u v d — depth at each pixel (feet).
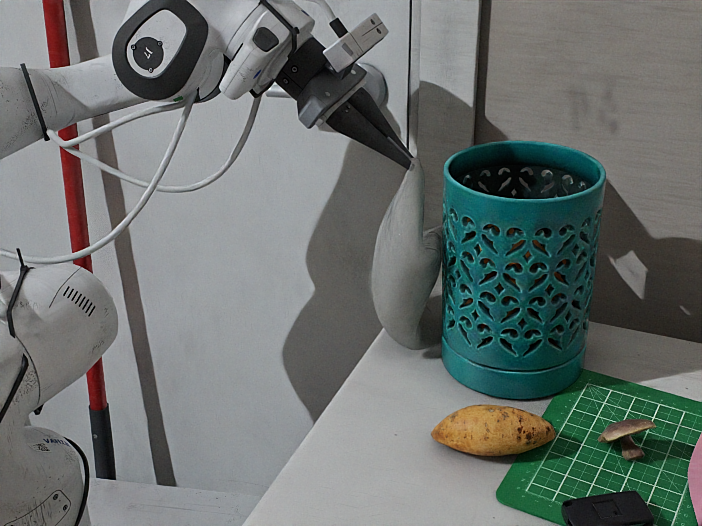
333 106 3.125
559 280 3.036
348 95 3.213
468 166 3.303
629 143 3.658
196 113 4.396
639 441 3.031
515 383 3.198
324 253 4.470
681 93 3.497
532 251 2.954
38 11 4.488
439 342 3.567
